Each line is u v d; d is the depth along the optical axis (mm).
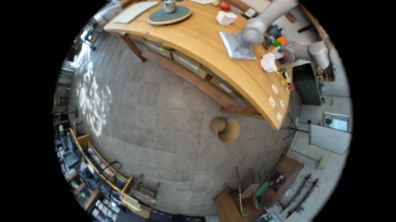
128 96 847
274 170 1532
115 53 646
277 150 1514
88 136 590
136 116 906
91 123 675
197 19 208
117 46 621
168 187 1109
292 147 1593
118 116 841
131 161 944
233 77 270
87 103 593
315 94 899
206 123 1083
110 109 792
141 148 962
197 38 227
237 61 265
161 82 921
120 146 885
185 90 987
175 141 1040
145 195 662
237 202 971
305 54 77
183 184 1147
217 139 1139
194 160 1120
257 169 1434
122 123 867
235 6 209
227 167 1244
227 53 255
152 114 948
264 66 267
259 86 295
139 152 961
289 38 198
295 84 1414
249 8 164
